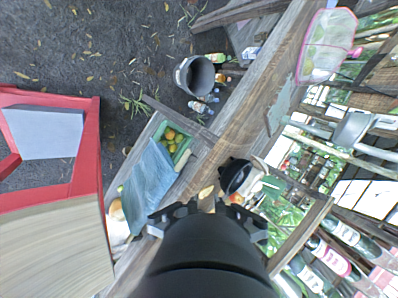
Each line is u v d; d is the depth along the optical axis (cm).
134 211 35.7
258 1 52.1
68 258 15.0
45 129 45.6
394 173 91.2
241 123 32.1
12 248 10.5
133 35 69.2
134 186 42.2
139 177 40.1
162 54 85.1
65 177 77.5
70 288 18.0
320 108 65.6
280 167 177.0
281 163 163.1
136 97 87.5
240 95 36.3
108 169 96.9
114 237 136.2
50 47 49.6
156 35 76.8
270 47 36.0
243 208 14.1
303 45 36.7
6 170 40.9
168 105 107.1
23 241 10.7
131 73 78.3
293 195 297.0
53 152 50.6
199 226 6.7
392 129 43.3
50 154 50.0
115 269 39.8
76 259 16.0
